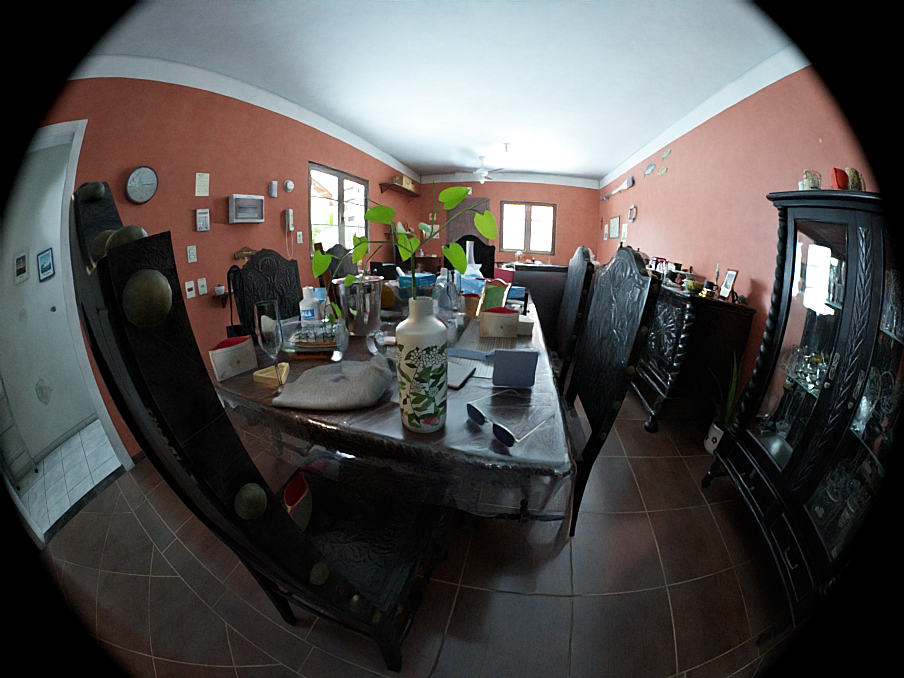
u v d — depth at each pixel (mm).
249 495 118
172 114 776
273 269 1192
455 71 1635
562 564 795
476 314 1145
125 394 181
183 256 1294
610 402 695
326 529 533
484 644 525
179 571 509
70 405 789
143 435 251
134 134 577
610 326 778
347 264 1845
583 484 806
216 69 867
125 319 58
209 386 104
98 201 67
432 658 478
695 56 577
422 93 2033
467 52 1346
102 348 85
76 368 901
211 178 1336
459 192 381
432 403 450
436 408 457
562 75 1485
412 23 986
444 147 3693
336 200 2969
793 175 445
